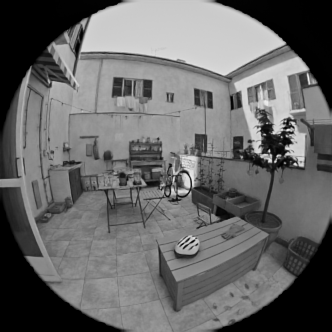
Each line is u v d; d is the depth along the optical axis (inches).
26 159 58.15
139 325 20.97
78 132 137.30
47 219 67.37
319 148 30.00
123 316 23.20
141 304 28.35
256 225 49.52
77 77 205.72
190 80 293.34
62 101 106.49
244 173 76.29
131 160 153.95
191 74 292.11
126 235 66.65
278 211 53.38
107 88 232.95
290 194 47.79
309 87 32.98
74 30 89.88
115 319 21.68
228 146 357.74
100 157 150.84
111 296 29.67
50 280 27.18
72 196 98.77
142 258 50.30
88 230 66.64
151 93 264.63
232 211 62.55
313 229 34.48
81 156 142.27
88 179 136.74
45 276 26.45
